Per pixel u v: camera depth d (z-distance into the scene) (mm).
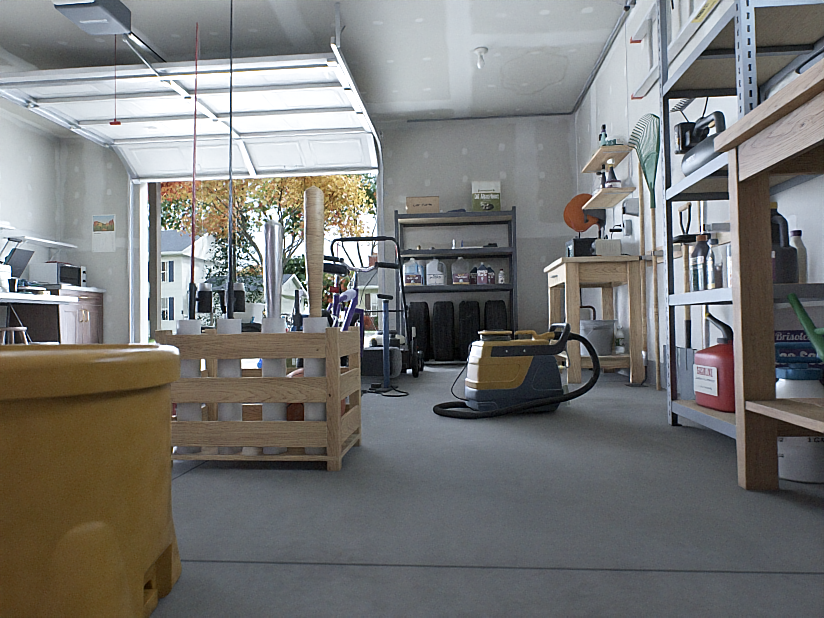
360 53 4563
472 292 6016
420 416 2558
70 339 5797
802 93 1080
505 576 938
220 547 1080
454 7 3916
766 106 1204
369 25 4136
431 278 5632
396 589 898
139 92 4703
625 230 4060
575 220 4827
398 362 3934
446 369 5092
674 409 2196
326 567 984
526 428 2230
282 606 849
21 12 3880
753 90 1608
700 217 2692
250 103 4979
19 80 4432
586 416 2485
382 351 3825
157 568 879
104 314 6370
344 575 951
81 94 4721
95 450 713
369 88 5247
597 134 5012
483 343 2532
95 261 6394
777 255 1647
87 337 6069
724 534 1103
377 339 4555
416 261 5929
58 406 686
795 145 1160
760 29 1806
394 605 847
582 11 3991
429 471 1609
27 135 5979
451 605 844
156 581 878
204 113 5195
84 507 701
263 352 1653
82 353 703
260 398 1650
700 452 1781
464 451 1851
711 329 2779
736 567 956
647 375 3756
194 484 1514
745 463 1385
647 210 3704
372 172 6056
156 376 783
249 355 1656
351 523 1199
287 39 4319
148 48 4125
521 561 995
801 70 1379
